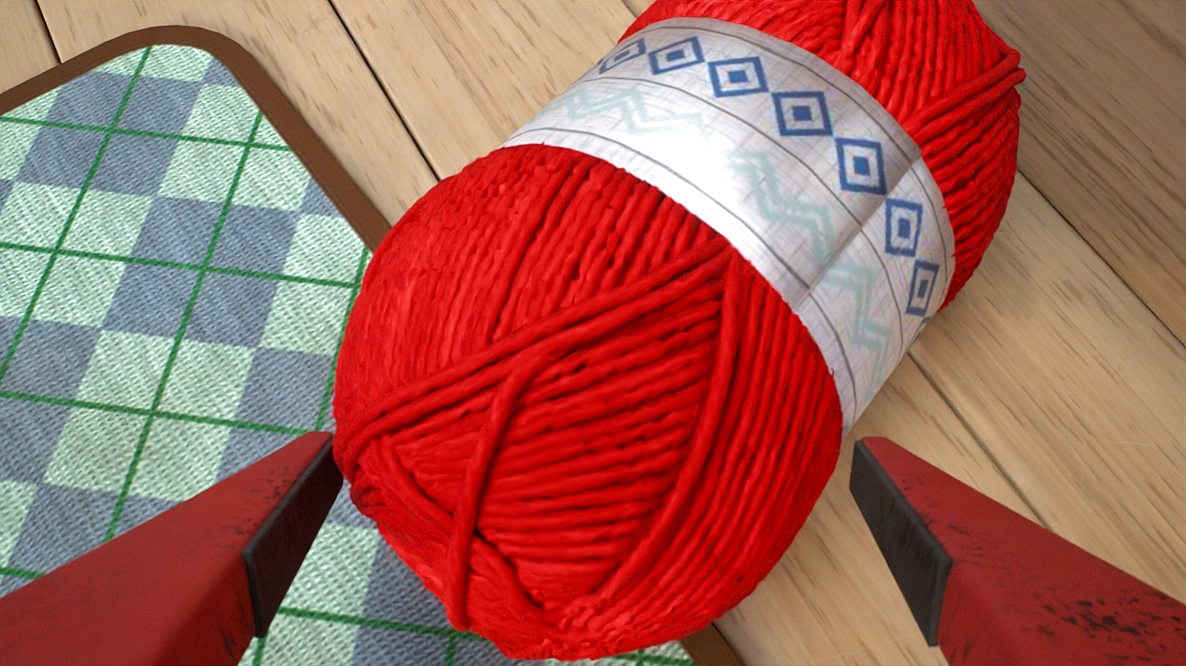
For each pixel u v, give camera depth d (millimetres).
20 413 172
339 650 154
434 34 223
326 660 153
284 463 121
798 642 160
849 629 161
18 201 194
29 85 209
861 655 159
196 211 194
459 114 212
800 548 167
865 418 179
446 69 218
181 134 203
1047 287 194
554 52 222
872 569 166
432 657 154
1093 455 177
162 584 91
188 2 227
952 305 192
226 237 191
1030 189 206
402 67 218
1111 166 183
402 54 220
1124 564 167
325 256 189
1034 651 81
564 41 223
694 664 154
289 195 196
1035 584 91
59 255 188
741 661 158
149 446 170
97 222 192
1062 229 201
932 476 118
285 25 224
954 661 96
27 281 185
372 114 211
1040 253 198
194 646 87
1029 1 182
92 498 165
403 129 210
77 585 90
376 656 154
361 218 194
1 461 167
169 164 199
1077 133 187
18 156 199
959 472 175
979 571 94
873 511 122
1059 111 188
